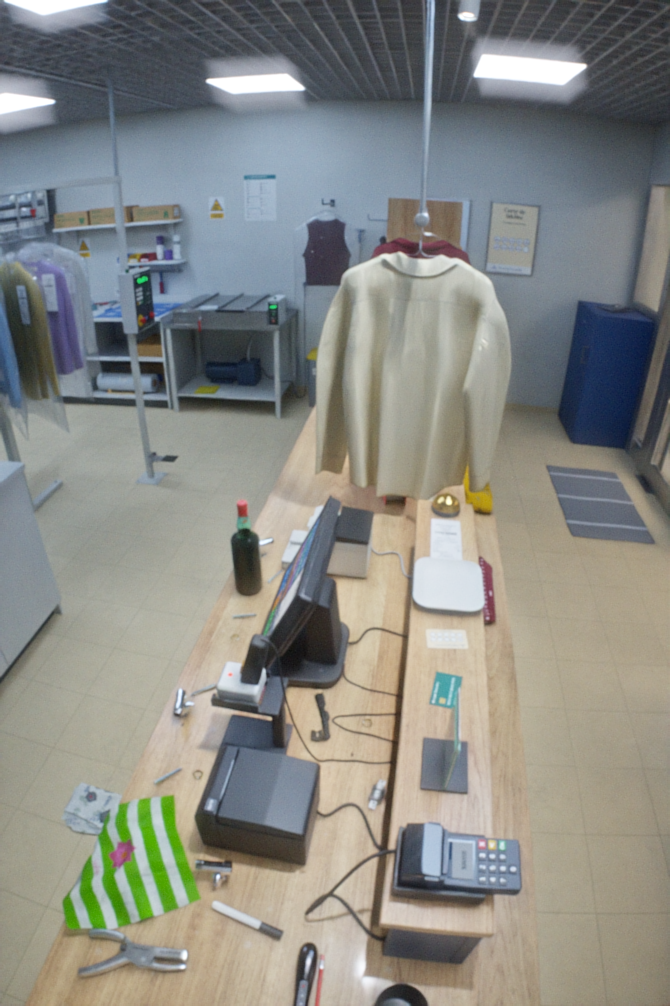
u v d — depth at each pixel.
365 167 4.324
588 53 2.169
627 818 1.714
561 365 4.877
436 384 1.592
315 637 1.225
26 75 2.537
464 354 1.578
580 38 1.942
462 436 1.719
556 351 4.822
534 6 1.705
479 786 0.818
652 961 1.260
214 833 0.846
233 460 4.194
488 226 4.386
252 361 5.070
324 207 4.557
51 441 4.495
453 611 1.196
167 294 5.198
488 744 0.891
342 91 3.751
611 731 2.068
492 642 1.643
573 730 2.090
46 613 2.501
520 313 4.718
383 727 1.135
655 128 3.683
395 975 0.691
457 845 0.687
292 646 1.313
